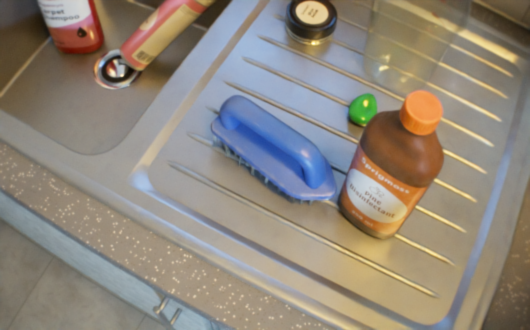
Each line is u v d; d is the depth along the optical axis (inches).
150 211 23.75
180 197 24.35
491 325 21.44
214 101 26.73
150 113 26.09
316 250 23.28
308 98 26.88
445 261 22.97
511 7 29.18
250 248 23.04
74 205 23.91
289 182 23.10
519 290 22.14
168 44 34.16
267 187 24.63
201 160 25.22
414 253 23.21
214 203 24.24
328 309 21.79
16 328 55.42
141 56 34.29
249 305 21.98
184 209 23.92
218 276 22.54
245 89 26.95
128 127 34.09
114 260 22.80
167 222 23.52
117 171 24.63
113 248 23.02
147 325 56.29
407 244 23.41
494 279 22.27
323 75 27.56
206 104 26.65
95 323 56.18
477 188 24.70
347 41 28.67
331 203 24.18
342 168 24.99
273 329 21.52
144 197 24.05
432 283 22.56
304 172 22.41
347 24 29.25
